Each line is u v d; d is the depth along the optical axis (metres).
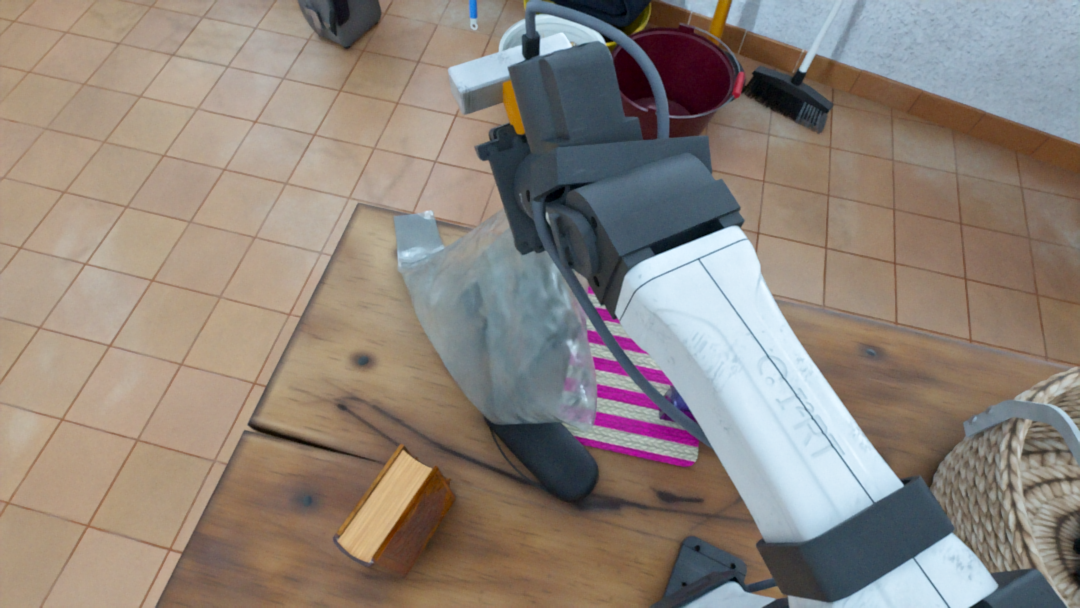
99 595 1.309
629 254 0.290
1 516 1.375
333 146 1.912
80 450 1.450
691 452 0.712
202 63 2.060
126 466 1.436
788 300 1.712
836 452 0.249
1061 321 1.713
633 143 0.333
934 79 1.949
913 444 0.729
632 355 0.767
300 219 1.780
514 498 0.683
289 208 1.796
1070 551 0.668
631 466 0.705
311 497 0.676
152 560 1.345
